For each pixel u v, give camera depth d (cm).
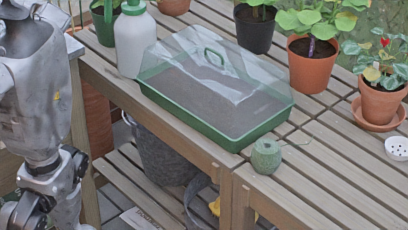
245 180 159.2
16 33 140.5
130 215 251.9
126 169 239.6
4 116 147.4
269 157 156.3
